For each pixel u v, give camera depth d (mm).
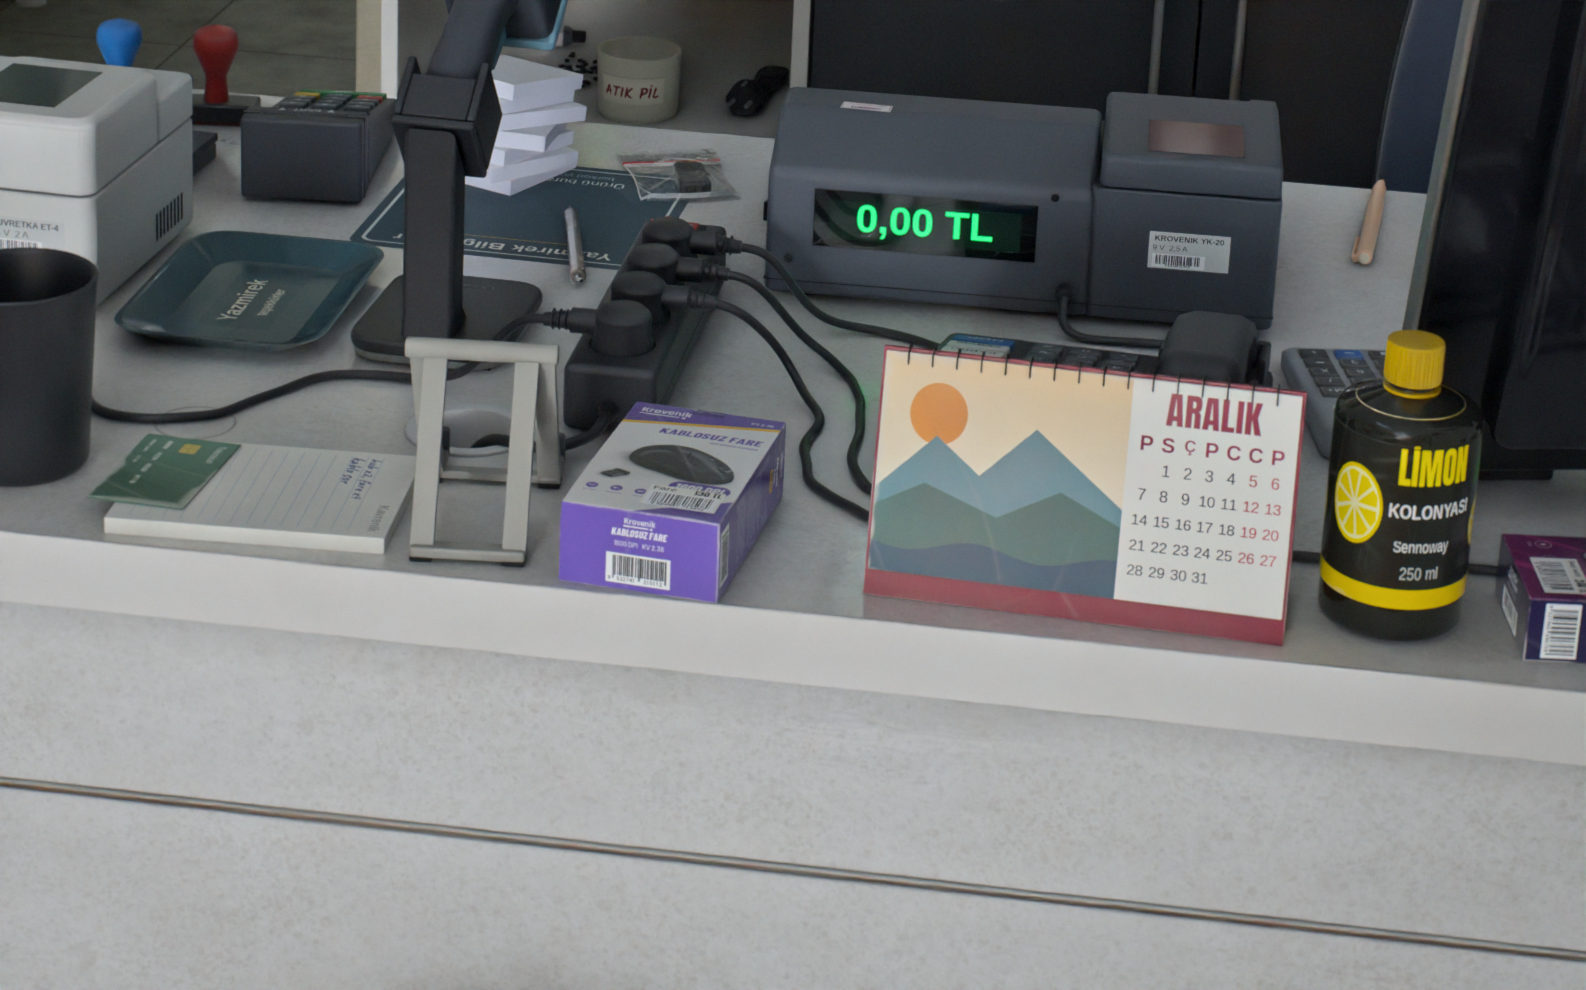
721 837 1728
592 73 3644
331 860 1763
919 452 1659
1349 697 1618
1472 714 1612
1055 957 1721
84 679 1753
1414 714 1616
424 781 1742
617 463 1702
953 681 1644
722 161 2314
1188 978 1714
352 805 1752
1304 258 2177
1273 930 1700
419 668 1724
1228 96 3348
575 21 3853
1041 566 1650
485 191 2230
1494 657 1633
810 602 1658
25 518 1710
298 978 1786
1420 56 2575
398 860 1758
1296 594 1691
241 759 1753
